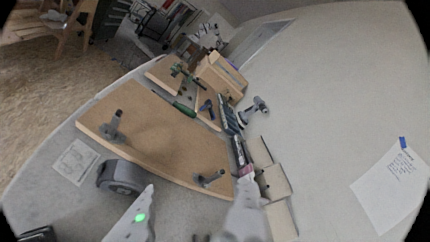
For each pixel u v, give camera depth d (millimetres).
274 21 1624
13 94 301
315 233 281
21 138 303
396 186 136
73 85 814
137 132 276
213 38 4192
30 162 81
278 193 407
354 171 292
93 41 1243
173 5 3477
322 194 351
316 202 352
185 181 283
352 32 480
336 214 266
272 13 1979
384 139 231
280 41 1202
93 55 1212
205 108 651
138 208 59
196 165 346
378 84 299
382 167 205
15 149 248
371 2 332
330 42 630
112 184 141
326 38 674
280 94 841
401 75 196
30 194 61
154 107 379
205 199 305
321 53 672
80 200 120
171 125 384
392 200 128
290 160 552
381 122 259
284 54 1029
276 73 993
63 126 158
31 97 436
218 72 1021
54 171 110
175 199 251
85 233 94
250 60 1531
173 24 2971
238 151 573
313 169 438
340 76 499
